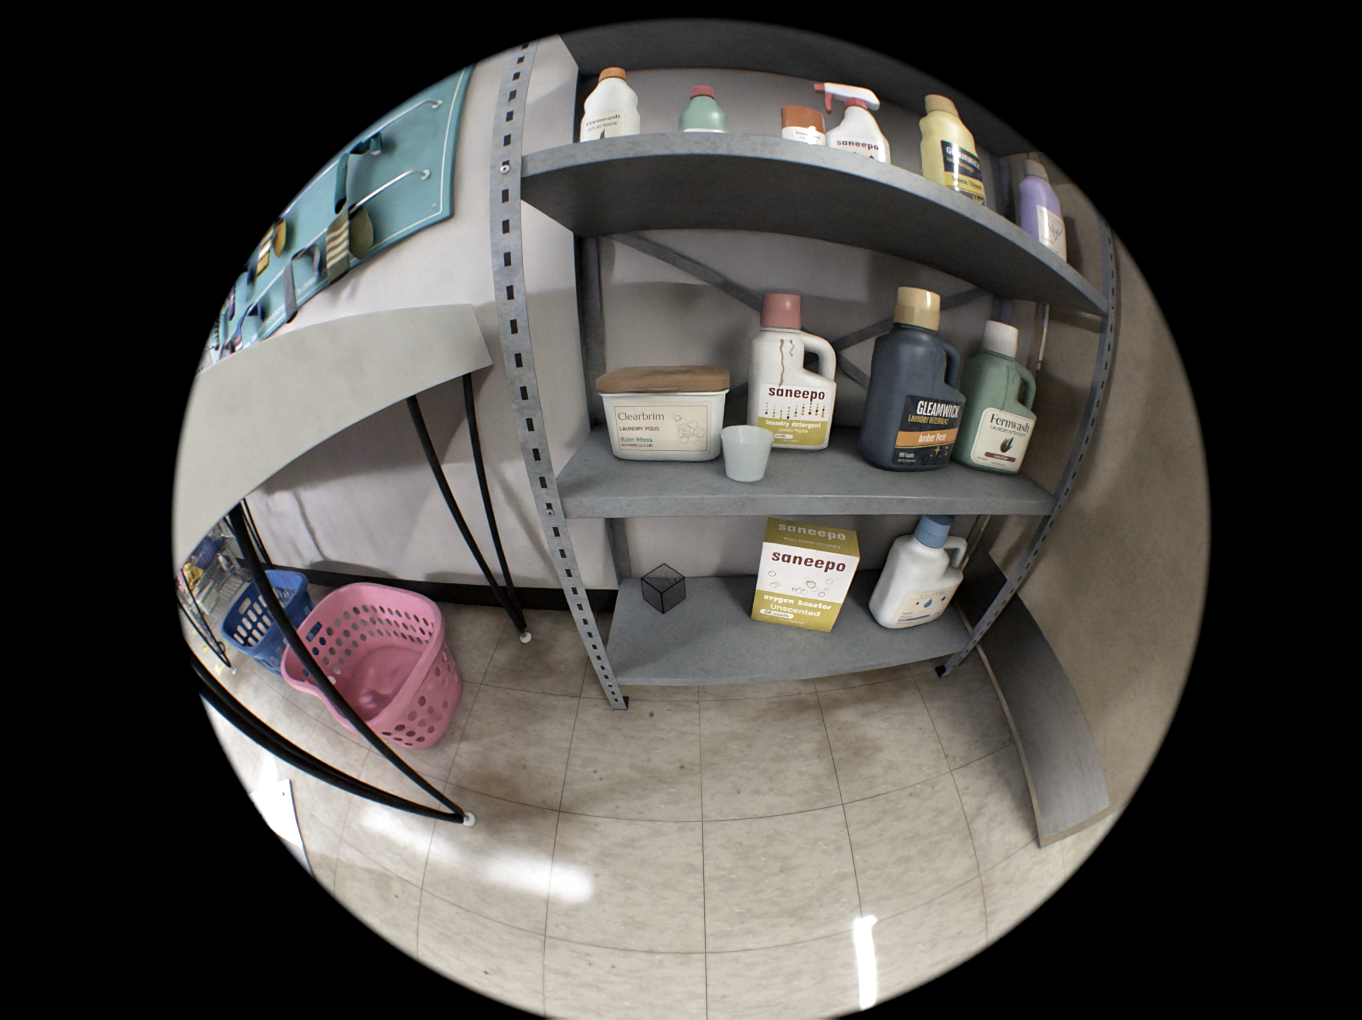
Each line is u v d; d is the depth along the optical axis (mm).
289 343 147
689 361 612
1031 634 578
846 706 732
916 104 179
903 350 370
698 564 912
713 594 870
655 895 385
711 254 488
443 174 301
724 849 470
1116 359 266
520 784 561
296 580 710
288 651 471
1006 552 726
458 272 461
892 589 692
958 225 221
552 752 640
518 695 759
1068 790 270
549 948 248
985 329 396
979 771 500
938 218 226
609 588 964
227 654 486
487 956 183
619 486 435
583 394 644
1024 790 404
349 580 979
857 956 214
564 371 613
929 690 729
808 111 175
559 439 699
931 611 703
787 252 480
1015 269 268
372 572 949
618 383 420
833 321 556
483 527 833
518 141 155
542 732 681
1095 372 278
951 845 372
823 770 600
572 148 175
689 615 812
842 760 614
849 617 784
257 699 442
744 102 278
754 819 522
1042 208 171
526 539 858
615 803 553
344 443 648
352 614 733
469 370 494
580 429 688
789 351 434
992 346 391
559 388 633
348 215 243
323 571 958
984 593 809
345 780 202
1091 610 390
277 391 147
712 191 283
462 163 305
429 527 830
